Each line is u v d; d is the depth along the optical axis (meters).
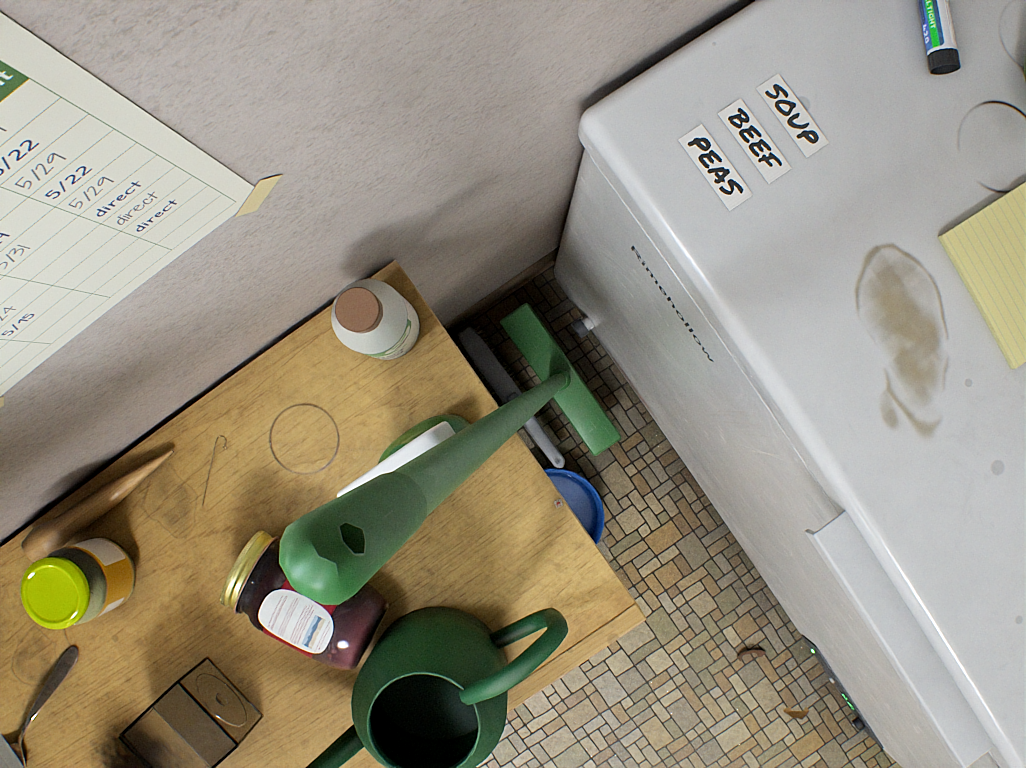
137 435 0.781
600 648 0.779
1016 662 0.679
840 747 1.519
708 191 0.688
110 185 0.356
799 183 0.688
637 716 1.521
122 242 0.412
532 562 0.781
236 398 0.785
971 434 0.683
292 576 0.241
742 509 1.223
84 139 0.312
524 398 0.801
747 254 0.686
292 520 0.783
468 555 0.782
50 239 0.361
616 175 0.701
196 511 0.783
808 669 1.522
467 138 0.617
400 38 0.408
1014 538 0.681
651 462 1.531
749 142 0.687
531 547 0.782
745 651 1.523
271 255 0.579
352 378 0.785
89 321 0.472
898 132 0.688
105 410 0.645
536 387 0.978
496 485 0.783
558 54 0.570
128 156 0.344
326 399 0.785
